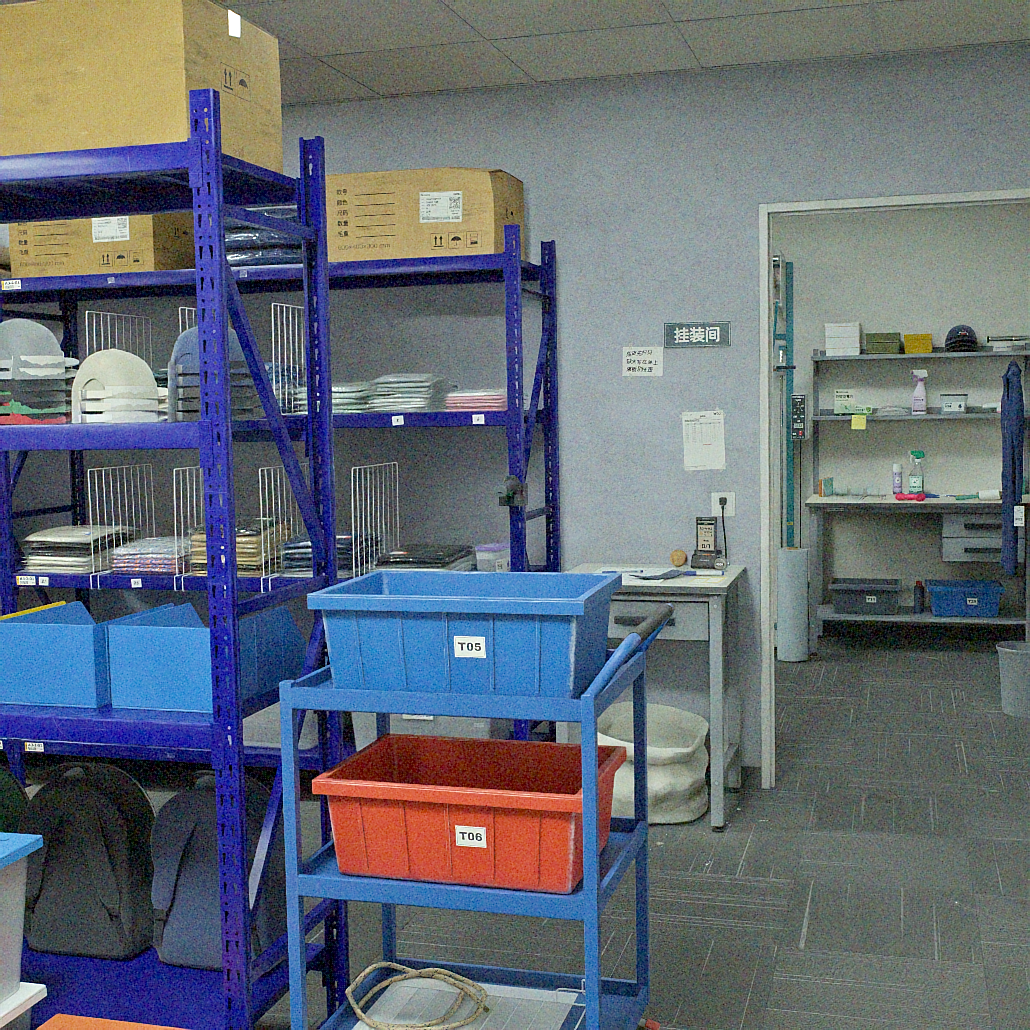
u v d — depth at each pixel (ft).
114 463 18.145
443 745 9.592
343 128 16.858
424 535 17.022
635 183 15.925
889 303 25.469
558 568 16.268
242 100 8.997
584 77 15.824
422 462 16.947
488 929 11.968
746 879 13.090
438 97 16.490
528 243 16.338
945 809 15.181
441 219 14.851
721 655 14.350
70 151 8.368
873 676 22.469
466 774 9.541
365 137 16.789
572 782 9.317
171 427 8.337
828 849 13.913
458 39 14.070
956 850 13.808
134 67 8.387
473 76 15.670
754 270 15.636
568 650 8.129
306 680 8.647
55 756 18.274
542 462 16.523
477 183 14.742
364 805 8.564
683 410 15.998
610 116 15.939
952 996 10.458
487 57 14.819
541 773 9.382
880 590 24.648
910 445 25.583
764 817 15.017
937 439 25.440
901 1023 10.024
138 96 8.396
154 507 18.036
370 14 13.114
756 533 15.886
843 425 25.887
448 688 8.358
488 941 11.701
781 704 20.544
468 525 16.852
